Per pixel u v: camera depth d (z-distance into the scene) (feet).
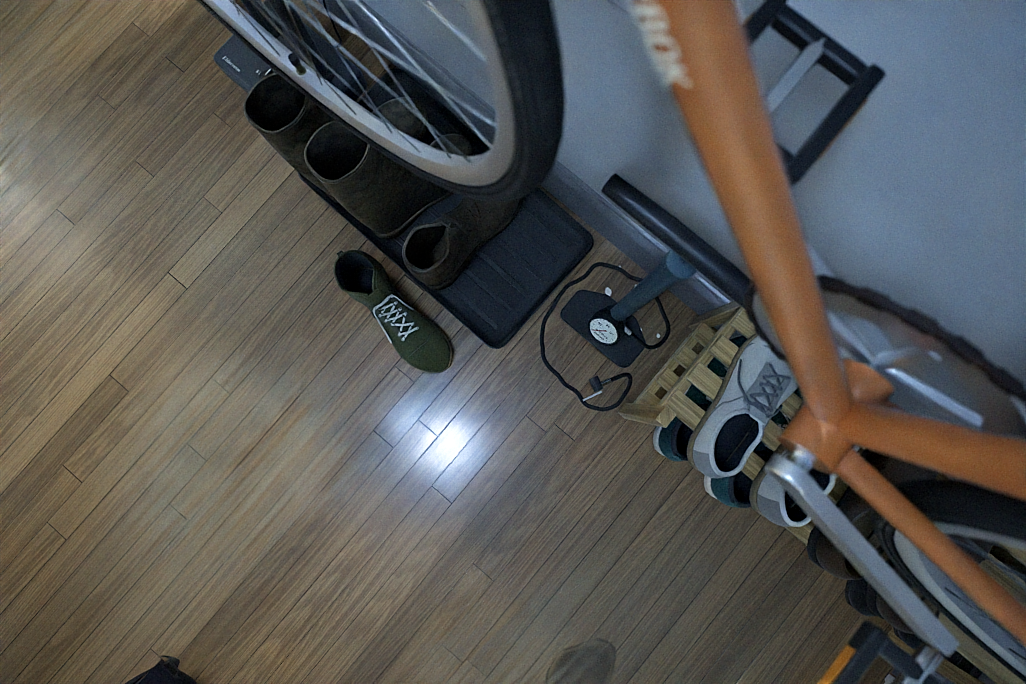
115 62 4.472
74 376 4.266
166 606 4.129
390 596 4.137
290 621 4.121
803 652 4.109
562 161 3.857
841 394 1.181
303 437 4.232
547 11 0.827
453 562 4.158
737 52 0.625
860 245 2.379
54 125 4.429
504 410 4.251
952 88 1.552
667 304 4.319
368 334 4.296
